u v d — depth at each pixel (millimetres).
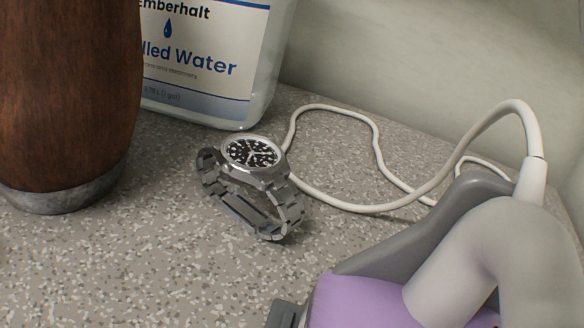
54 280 171
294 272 223
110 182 229
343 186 304
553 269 70
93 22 156
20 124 152
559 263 70
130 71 196
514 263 80
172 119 324
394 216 288
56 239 192
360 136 377
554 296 65
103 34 165
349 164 331
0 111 146
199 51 283
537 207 92
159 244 214
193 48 282
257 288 207
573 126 377
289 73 447
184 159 284
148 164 269
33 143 161
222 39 275
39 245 184
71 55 155
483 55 373
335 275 159
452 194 126
